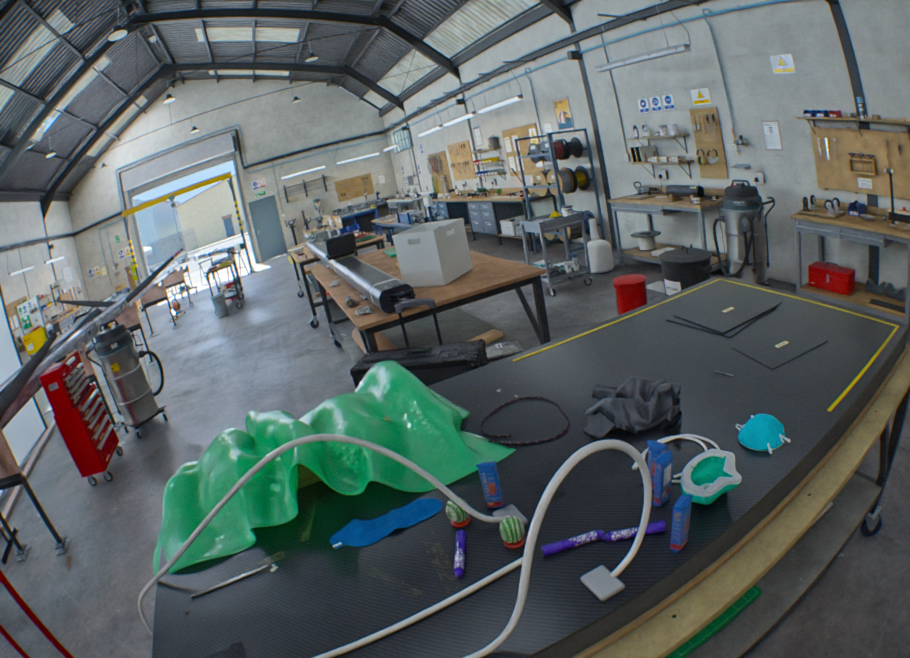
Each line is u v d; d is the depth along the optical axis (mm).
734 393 1156
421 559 862
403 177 15693
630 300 4305
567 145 6986
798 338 1320
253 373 5201
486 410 1389
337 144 15948
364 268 3642
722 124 4687
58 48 5243
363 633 689
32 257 9094
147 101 12334
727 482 780
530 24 7115
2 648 1044
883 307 2903
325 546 931
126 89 10077
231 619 718
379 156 16711
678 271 3868
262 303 8894
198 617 715
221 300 8441
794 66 3421
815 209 3585
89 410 3182
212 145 13812
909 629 798
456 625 689
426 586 789
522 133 8715
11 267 7733
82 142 10108
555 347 1710
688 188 4934
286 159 15440
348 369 4781
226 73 13174
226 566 876
